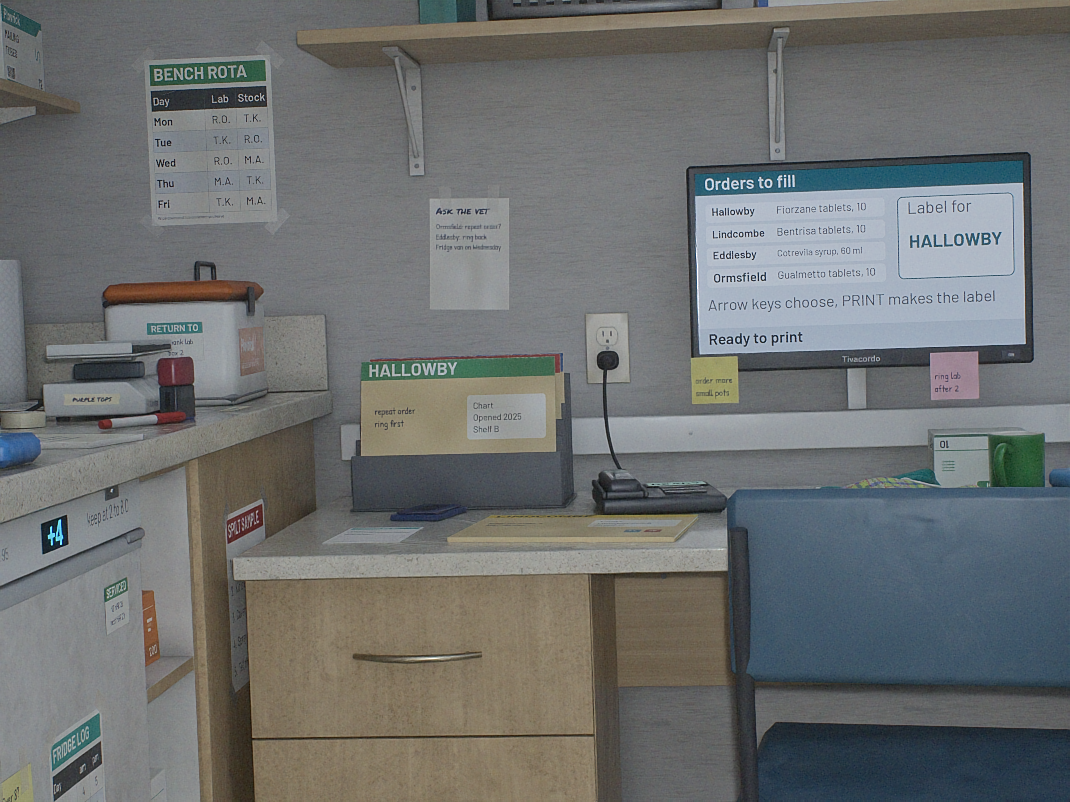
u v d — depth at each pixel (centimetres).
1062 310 276.6
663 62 279.9
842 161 268.5
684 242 281.4
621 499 249.4
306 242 287.2
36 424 218.3
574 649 223.8
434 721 226.1
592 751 224.4
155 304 253.2
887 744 218.4
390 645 226.0
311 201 286.6
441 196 284.4
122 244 290.1
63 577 173.7
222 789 228.5
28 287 292.0
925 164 267.1
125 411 228.4
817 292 269.8
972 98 275.8
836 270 269.3
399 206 285.3
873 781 202.3
